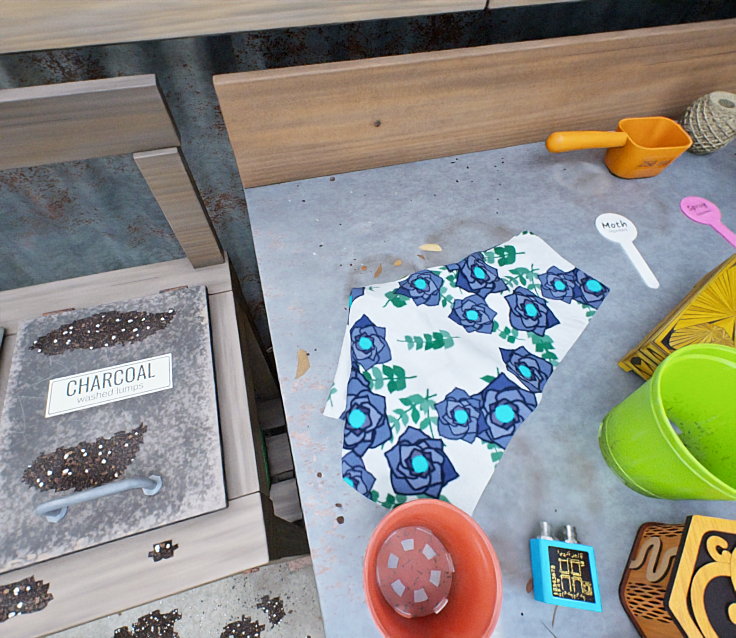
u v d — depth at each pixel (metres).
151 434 0.459
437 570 0.312
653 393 0.289
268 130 0.468
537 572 0.303
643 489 0.333
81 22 0.360
